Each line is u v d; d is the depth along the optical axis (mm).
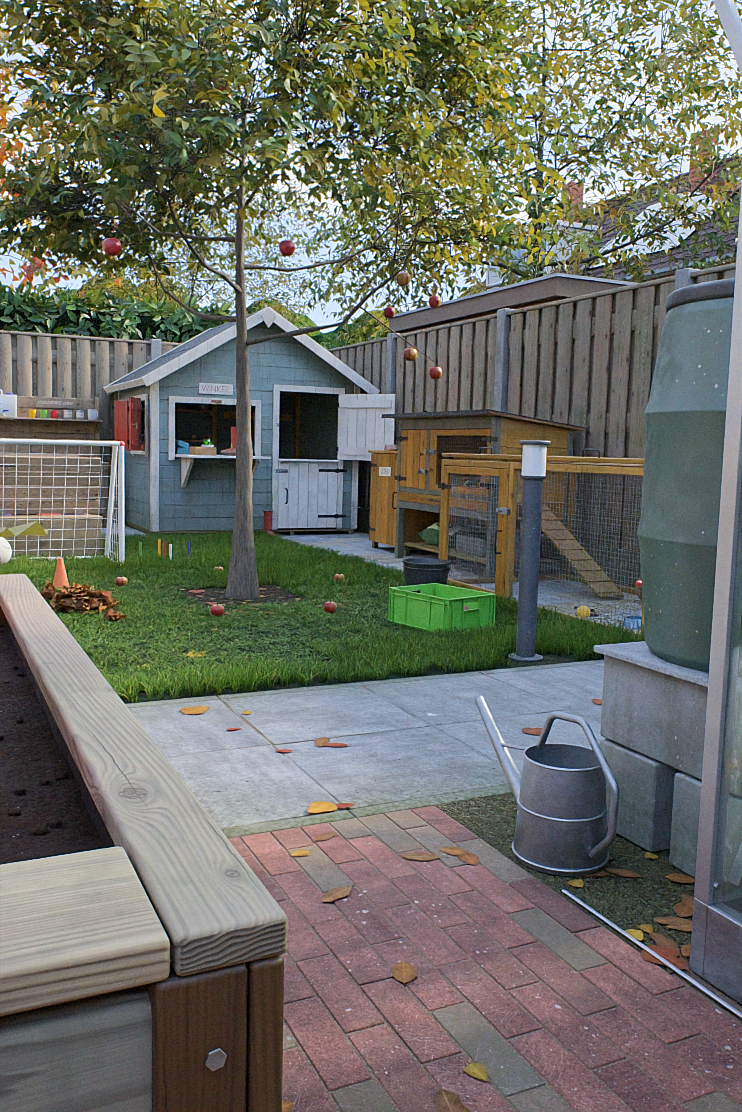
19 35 4309
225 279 4657
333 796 2214
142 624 4190
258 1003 472
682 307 1832
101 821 739
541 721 2869
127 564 5862
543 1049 1292
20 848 714
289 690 3155
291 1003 1387
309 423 9776
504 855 1914
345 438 8596
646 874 1842
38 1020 439
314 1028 1325
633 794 1973
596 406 5959
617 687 2018
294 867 1830
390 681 3312
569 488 6033
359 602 4907
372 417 8440
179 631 4099
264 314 8047
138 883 504
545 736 1933
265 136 3629
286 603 4867
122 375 9363
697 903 1482
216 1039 465
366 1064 1254
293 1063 1249
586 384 6043
